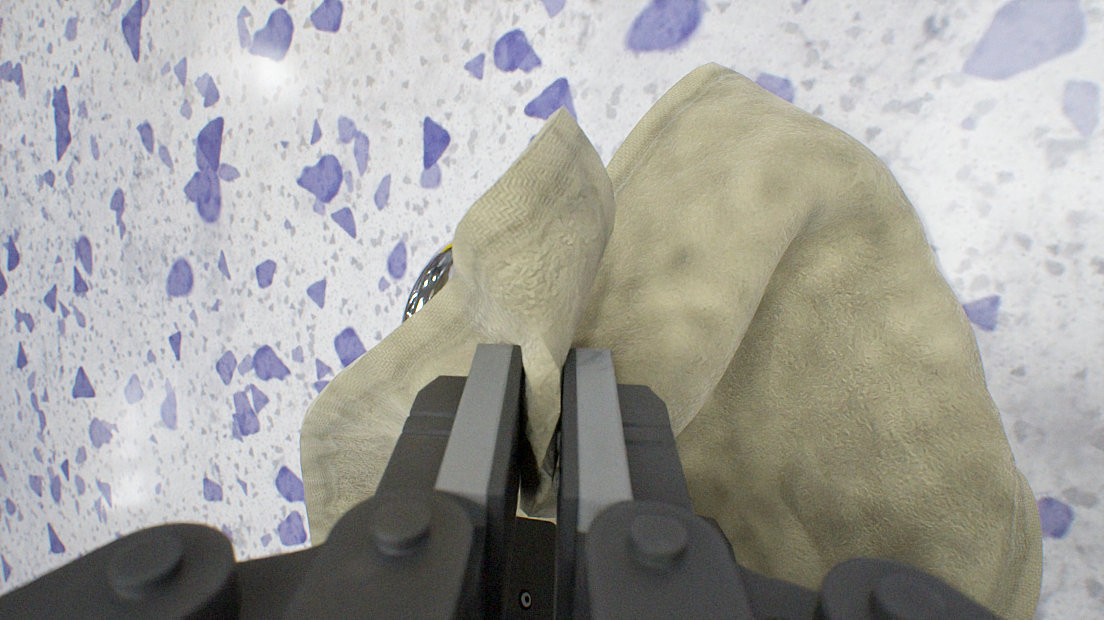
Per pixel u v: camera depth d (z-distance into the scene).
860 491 0.130
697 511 0.154
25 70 0.312
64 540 0.341
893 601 0.050
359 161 0.203
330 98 0.207
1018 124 0.117
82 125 0.290
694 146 0.123
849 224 0.121
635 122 0.155
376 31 0.195
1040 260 0.118
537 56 0.167
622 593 0.052
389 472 0.073
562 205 0.084
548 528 0.135
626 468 0.069
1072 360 0.117
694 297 0.111
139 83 0.263
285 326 0.230
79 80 0.287
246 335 0.242
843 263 0.126
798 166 0.113
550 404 0.088
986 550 0.119
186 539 0.055
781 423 0.141
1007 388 0.122
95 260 0.295
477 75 0.177
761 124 0.120
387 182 0.198
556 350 0.087
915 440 0.121
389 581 0.052
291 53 0.215
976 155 0.121
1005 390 0.122
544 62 0.166
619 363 0.109
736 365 0.145
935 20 0.122
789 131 0.117
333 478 0.165
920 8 0.123
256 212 0.232
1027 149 0.117
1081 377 0.116
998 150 0.119
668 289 0.113
